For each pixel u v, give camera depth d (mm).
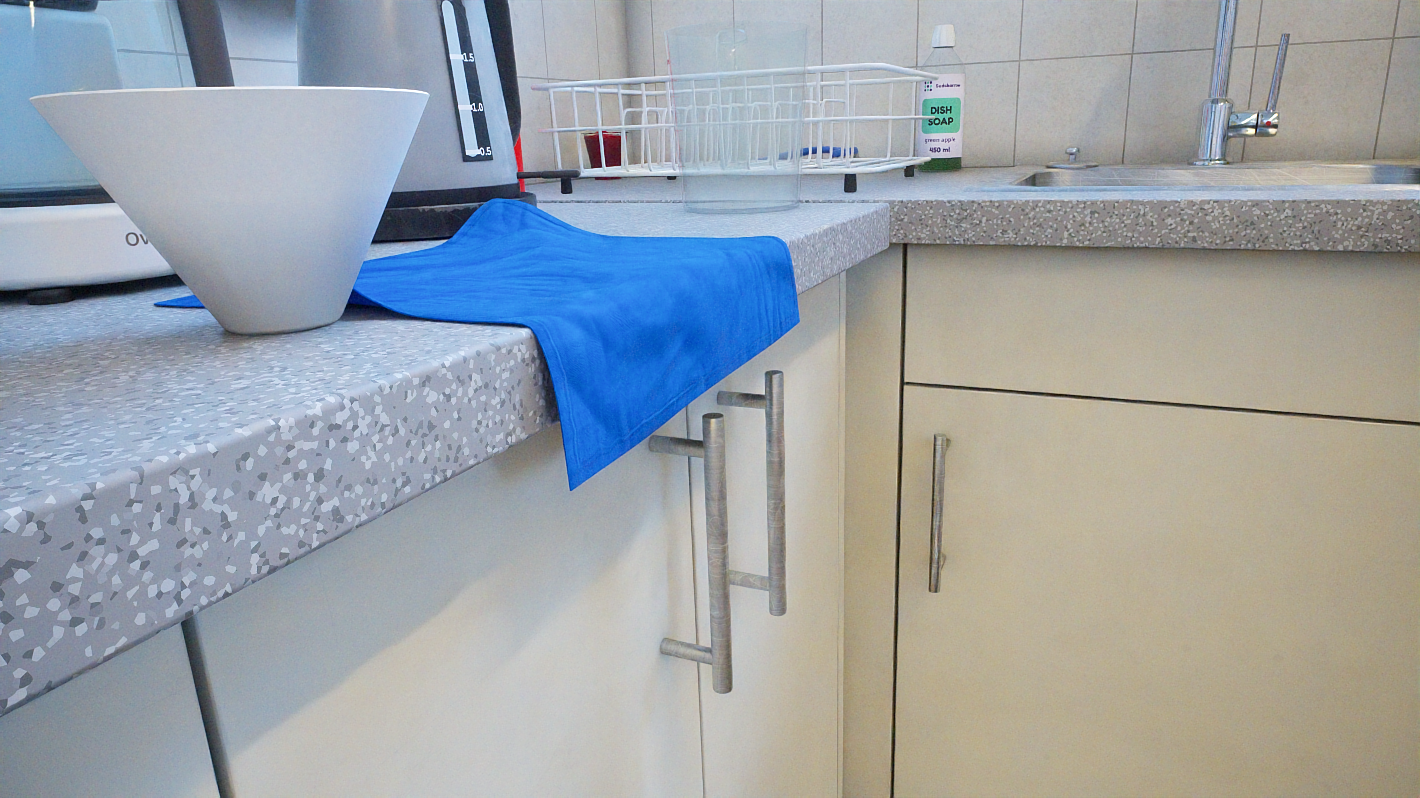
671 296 412
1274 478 797
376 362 279
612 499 466
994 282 849
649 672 523
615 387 363
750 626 673
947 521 933
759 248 517
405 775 339
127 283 466
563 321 338
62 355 304
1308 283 747
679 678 562
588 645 456
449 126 624
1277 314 762
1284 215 707
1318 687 829
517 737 405
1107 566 878
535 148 1338
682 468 540
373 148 308
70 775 226
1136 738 913
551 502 414
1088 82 1285
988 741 982
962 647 965
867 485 959
